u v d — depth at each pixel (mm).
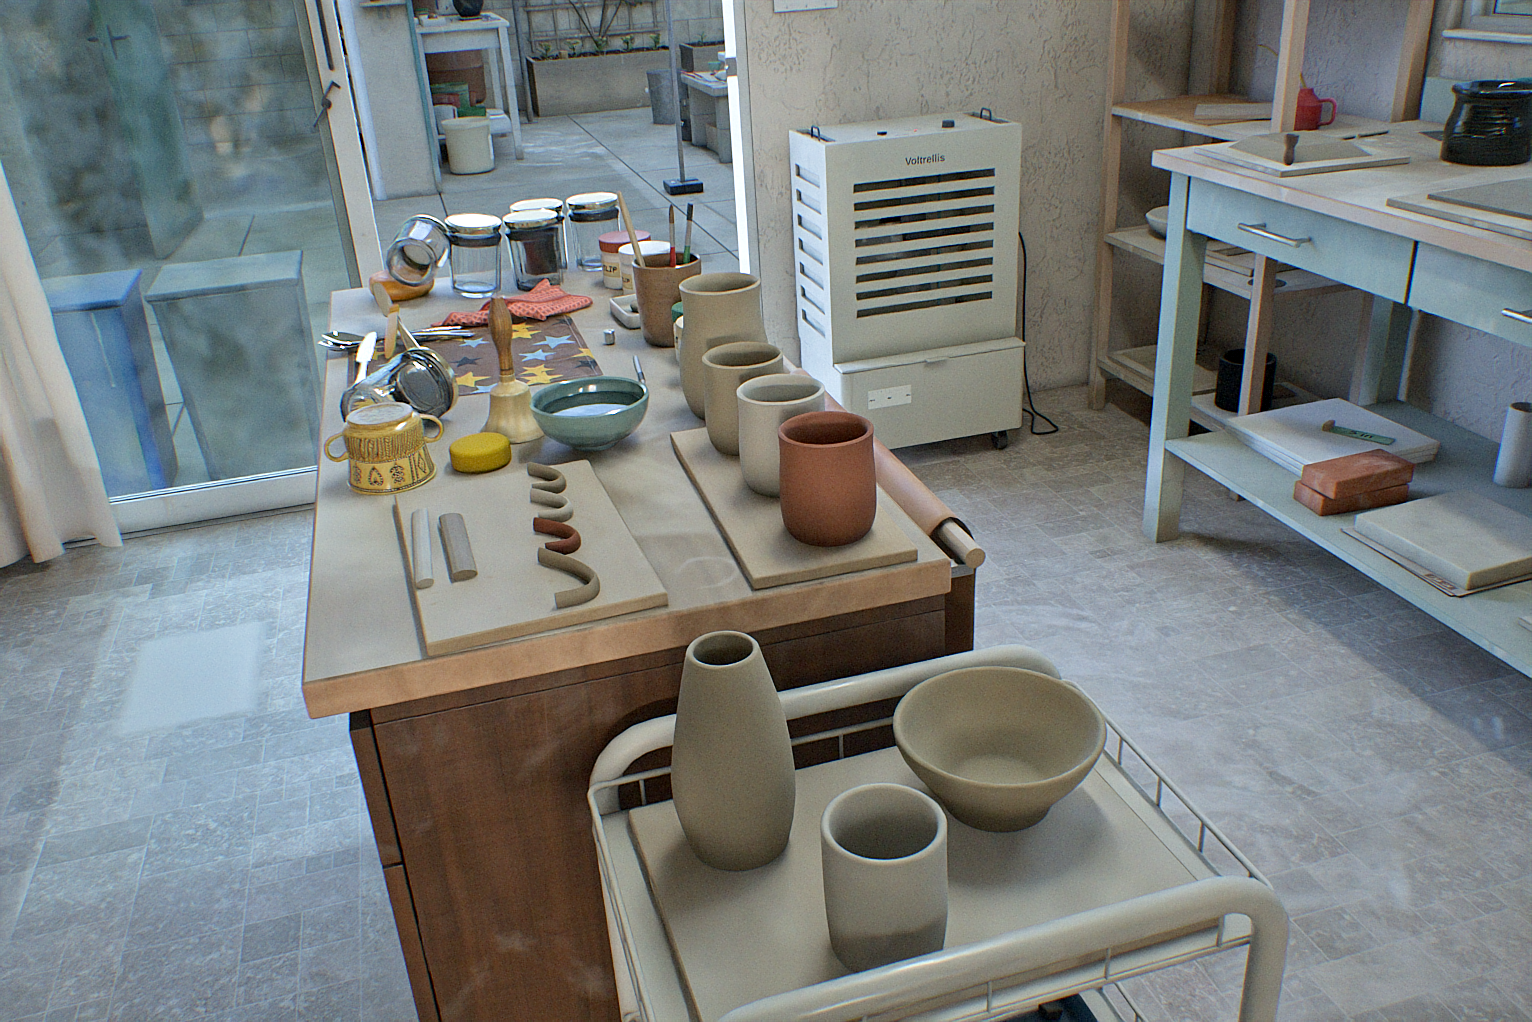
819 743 1155
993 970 794
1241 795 2103
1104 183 3435
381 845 1069
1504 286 1863
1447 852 1953
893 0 3276
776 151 3349
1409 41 2738
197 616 2874
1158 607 2668
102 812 2237
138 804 2252
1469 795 2070
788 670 1112
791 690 1075
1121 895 916
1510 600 2117
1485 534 2248
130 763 2367
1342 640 2512
